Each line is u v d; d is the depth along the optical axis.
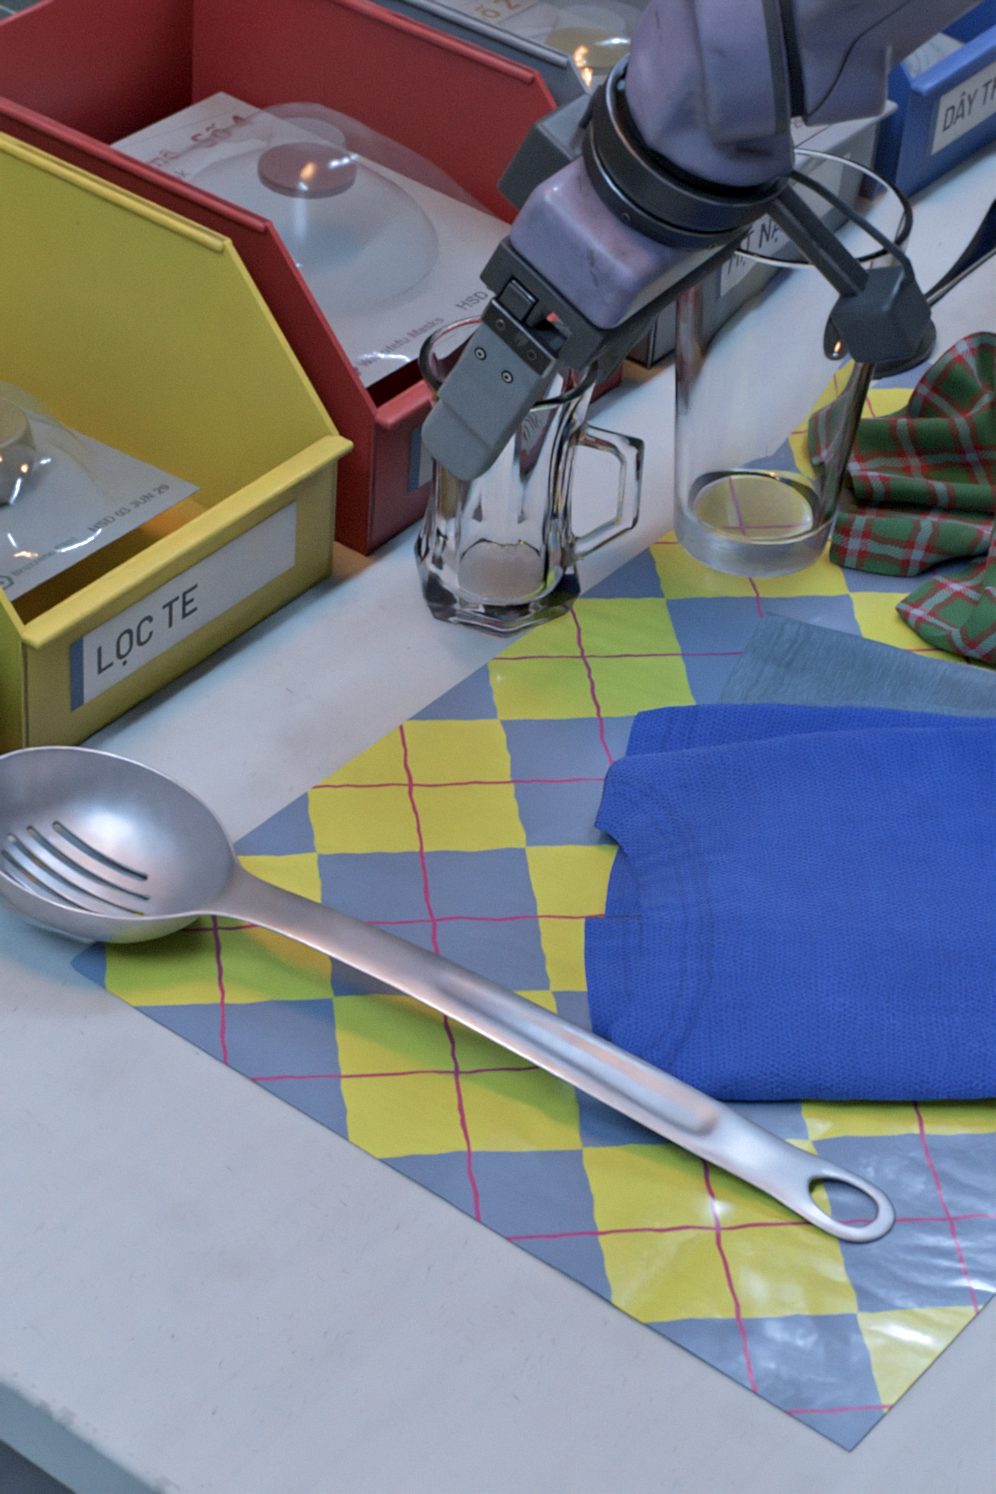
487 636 1.275
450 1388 0.986
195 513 1.319
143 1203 1.035
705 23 1.041
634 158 1.101
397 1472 0.960
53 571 1.223
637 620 1.287
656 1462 0.969
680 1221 1.042
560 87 1.388
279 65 1.452
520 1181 1.052
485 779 1.206
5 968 1.113
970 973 1.104
